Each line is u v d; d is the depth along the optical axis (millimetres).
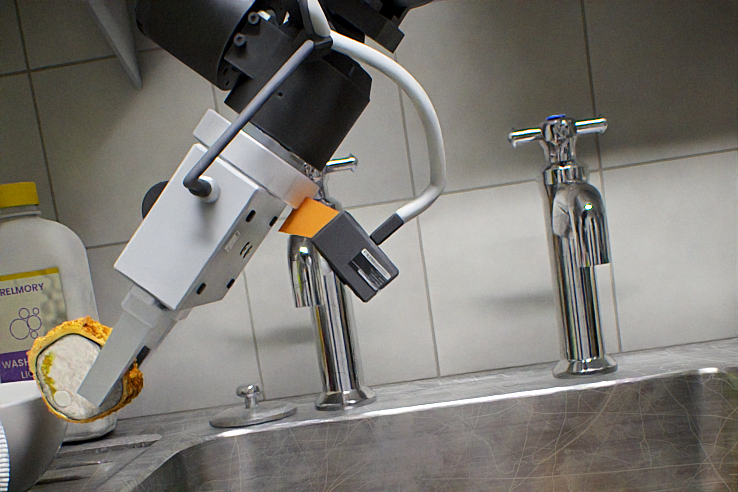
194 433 741
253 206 469
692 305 822
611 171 810
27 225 758
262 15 485
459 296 837
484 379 790
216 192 448
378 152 823
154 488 636
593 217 616
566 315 732
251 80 483
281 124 478
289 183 486
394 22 511
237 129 411
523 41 799
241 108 482
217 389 867
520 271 829
